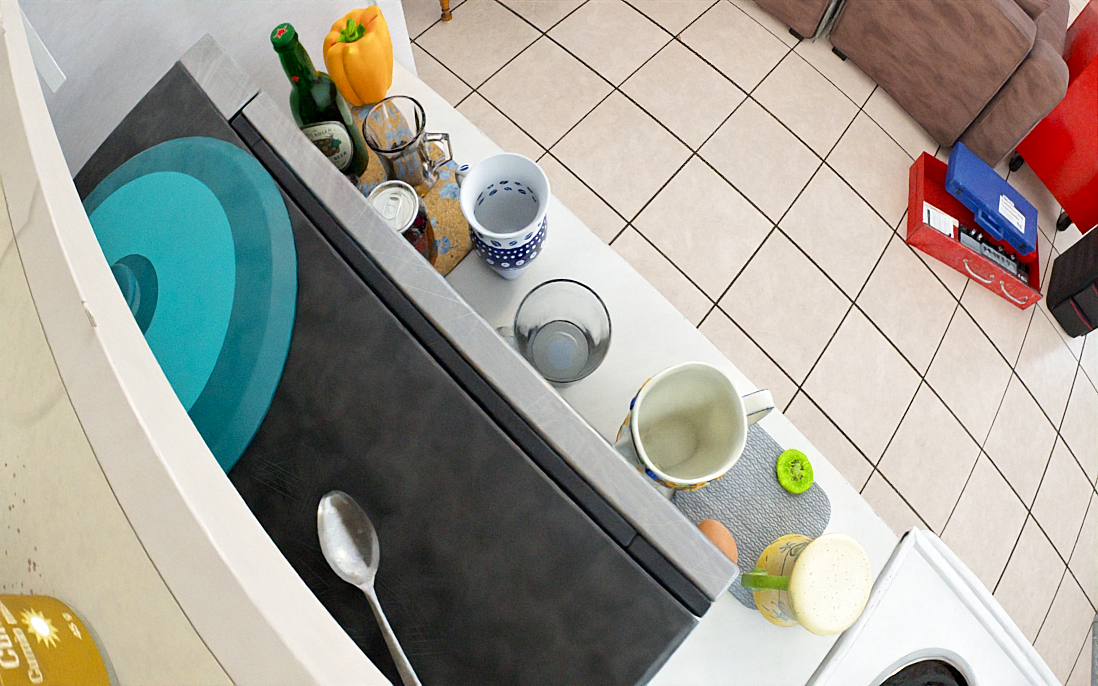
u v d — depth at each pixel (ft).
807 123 5.905
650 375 1.988
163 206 1.008
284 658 0.345
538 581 0.905
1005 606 4.446
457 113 2.264
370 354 1.001
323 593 0.883
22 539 0.348
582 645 0.877
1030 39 3.915
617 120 5.800
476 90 5.872
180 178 1.031
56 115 1.404
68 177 0.562
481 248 1.861
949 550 2.010
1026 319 5.358
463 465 0.954
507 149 5.666
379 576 0.897
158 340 0.926
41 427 0.379
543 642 0.877
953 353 5.210
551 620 0.887
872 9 5.261
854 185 5.707
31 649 0.238
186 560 0.359
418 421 0.972
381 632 0.870
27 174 0.453
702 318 5.233
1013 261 5.341
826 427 4.976
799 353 5.164
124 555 0.356
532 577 0.906
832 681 1.698
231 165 1.052
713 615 1.767
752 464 1.896
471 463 0.955
